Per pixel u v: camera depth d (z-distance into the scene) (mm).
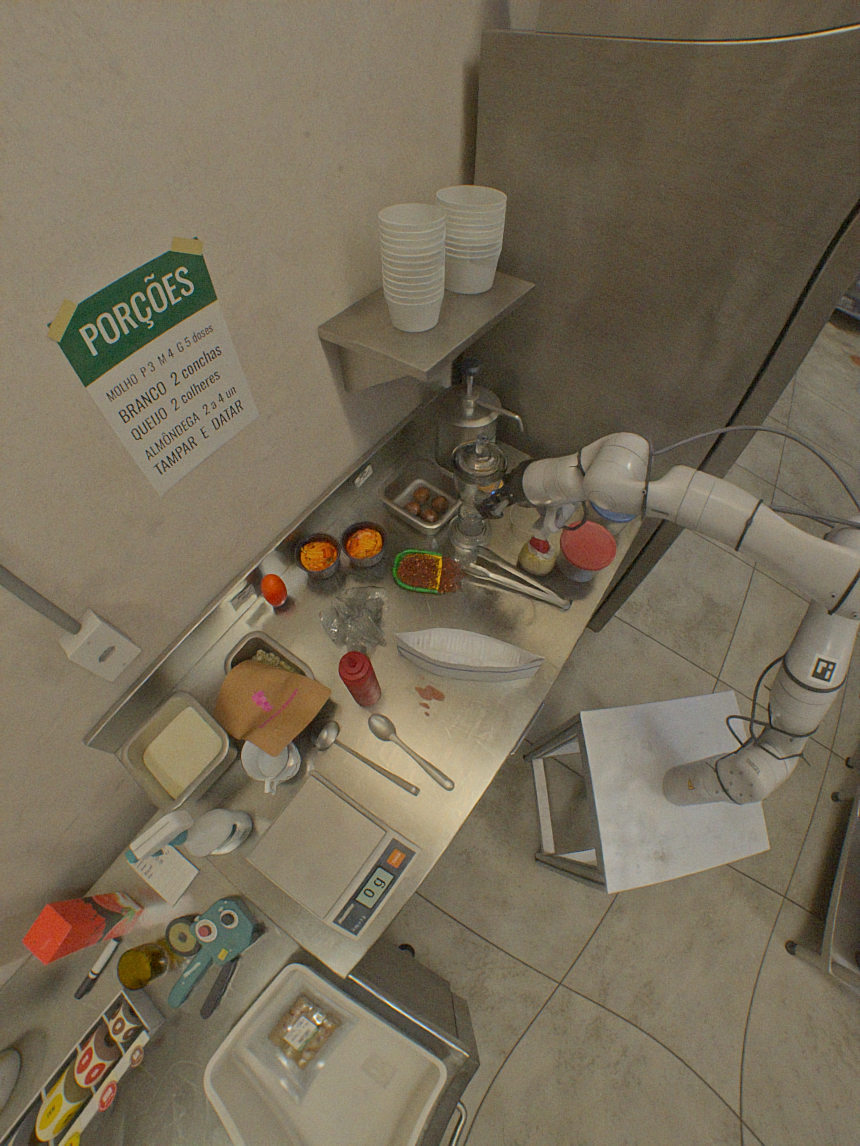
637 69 464
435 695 839
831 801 1385
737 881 1280
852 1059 1015
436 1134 586
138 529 626
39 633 546
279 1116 563
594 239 702
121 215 375
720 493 466
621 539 1017
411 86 546
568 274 783
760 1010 1057
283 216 540
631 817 853
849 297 3311
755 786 594
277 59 389
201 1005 647
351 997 665
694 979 1117
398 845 674
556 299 838
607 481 527
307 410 809
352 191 602
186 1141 556
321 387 807
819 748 1505
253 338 623
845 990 1078
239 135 417
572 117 558
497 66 551
